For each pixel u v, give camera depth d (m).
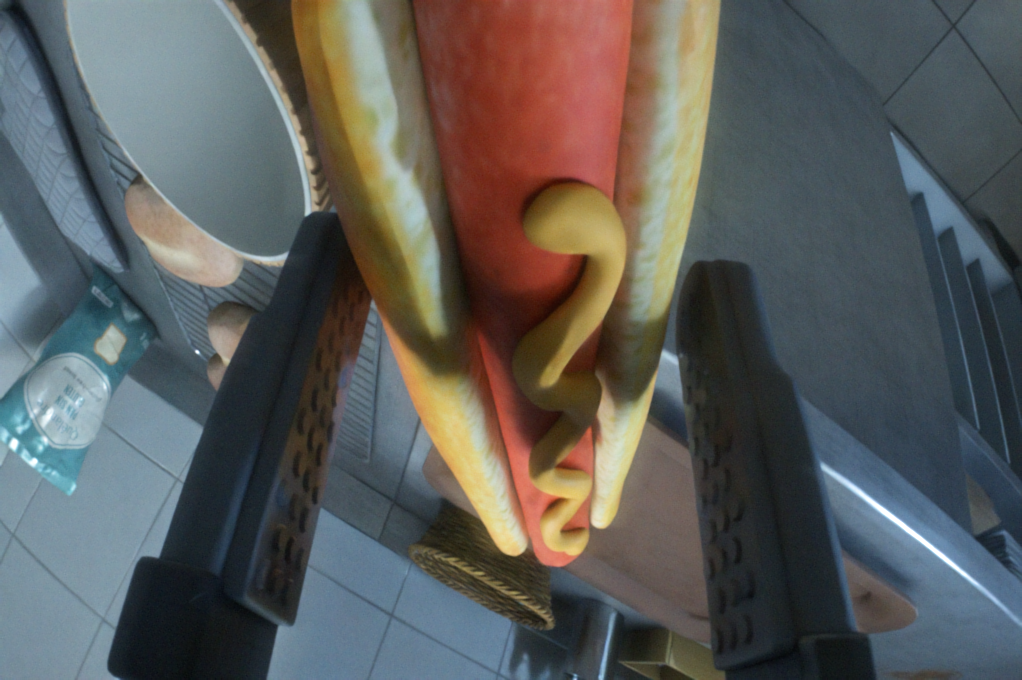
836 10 0.782
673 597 0.580
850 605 0.051
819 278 0.399
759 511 0.056
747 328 0.070
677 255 0.060
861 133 0.594
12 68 0.283
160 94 0.152
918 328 0.446
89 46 0.121
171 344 0.686
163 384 0.709
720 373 0.069
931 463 0.366
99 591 0.588
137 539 0.634
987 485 0.511
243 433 0.055
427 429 0.093
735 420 0.063
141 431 0.689
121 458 0.663
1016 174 0.787
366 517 0.752
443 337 0.058
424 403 0.080
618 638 0.712
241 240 0.164
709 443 0.071
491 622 0.778
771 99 0.509
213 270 0.307
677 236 0.057
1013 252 0.894
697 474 0.075
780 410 0.063
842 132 0.563
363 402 0.525
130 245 0.490
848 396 0.352
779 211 0.416
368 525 0.748
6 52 0.270
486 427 0.083
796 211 0.429
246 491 0.053
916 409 0.387
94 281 0.580
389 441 0.581
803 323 0.364
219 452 0.054
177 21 0.149
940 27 0.707
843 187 0.496
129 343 0.609
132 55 0.138
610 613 0.717
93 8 0.115
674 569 0.513
